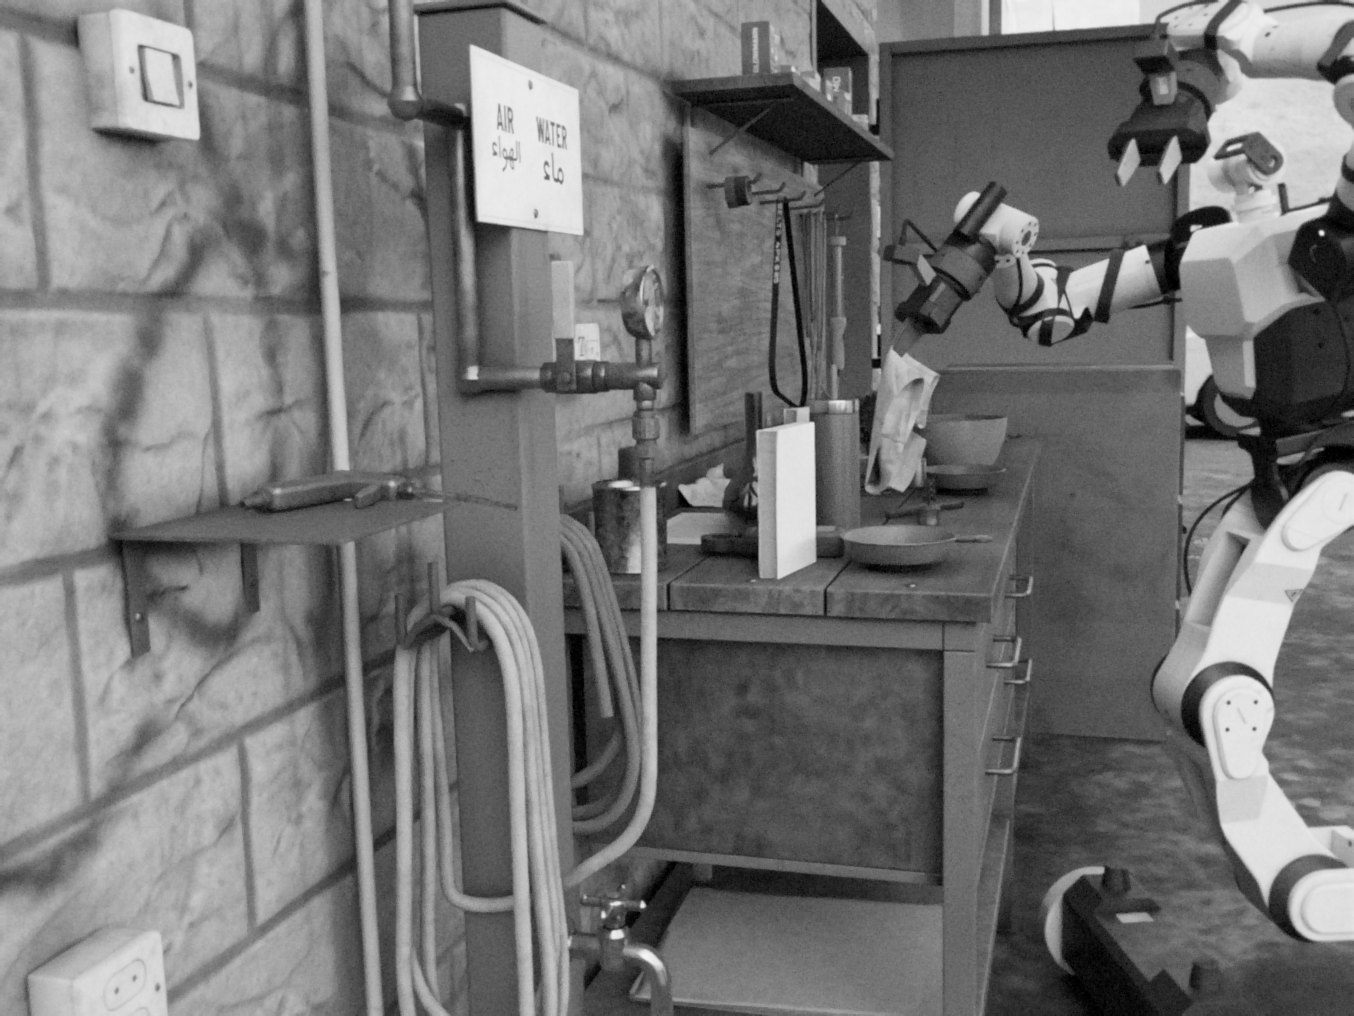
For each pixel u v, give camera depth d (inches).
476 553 51.76
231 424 46.10
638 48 87.16
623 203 85.47
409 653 49.68
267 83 48.06
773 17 125.71
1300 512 78.08
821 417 75.92
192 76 41.38
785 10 129.85
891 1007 73.82
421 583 60.21
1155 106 66.43
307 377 50.36
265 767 48.01
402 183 56.96
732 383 104.44
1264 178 76.50
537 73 50.98
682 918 85.48
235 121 46.05
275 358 48.89
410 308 58.65
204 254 44.64
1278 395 77.07
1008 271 85.08
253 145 46.82
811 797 68.32
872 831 67.66
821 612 64.62
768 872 93.28
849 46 172.73
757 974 77.94
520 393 50.37
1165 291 88.27
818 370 138.49
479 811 53.35
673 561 72.49
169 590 43.12
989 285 181.51
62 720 38.64
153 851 42.50
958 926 65.41
